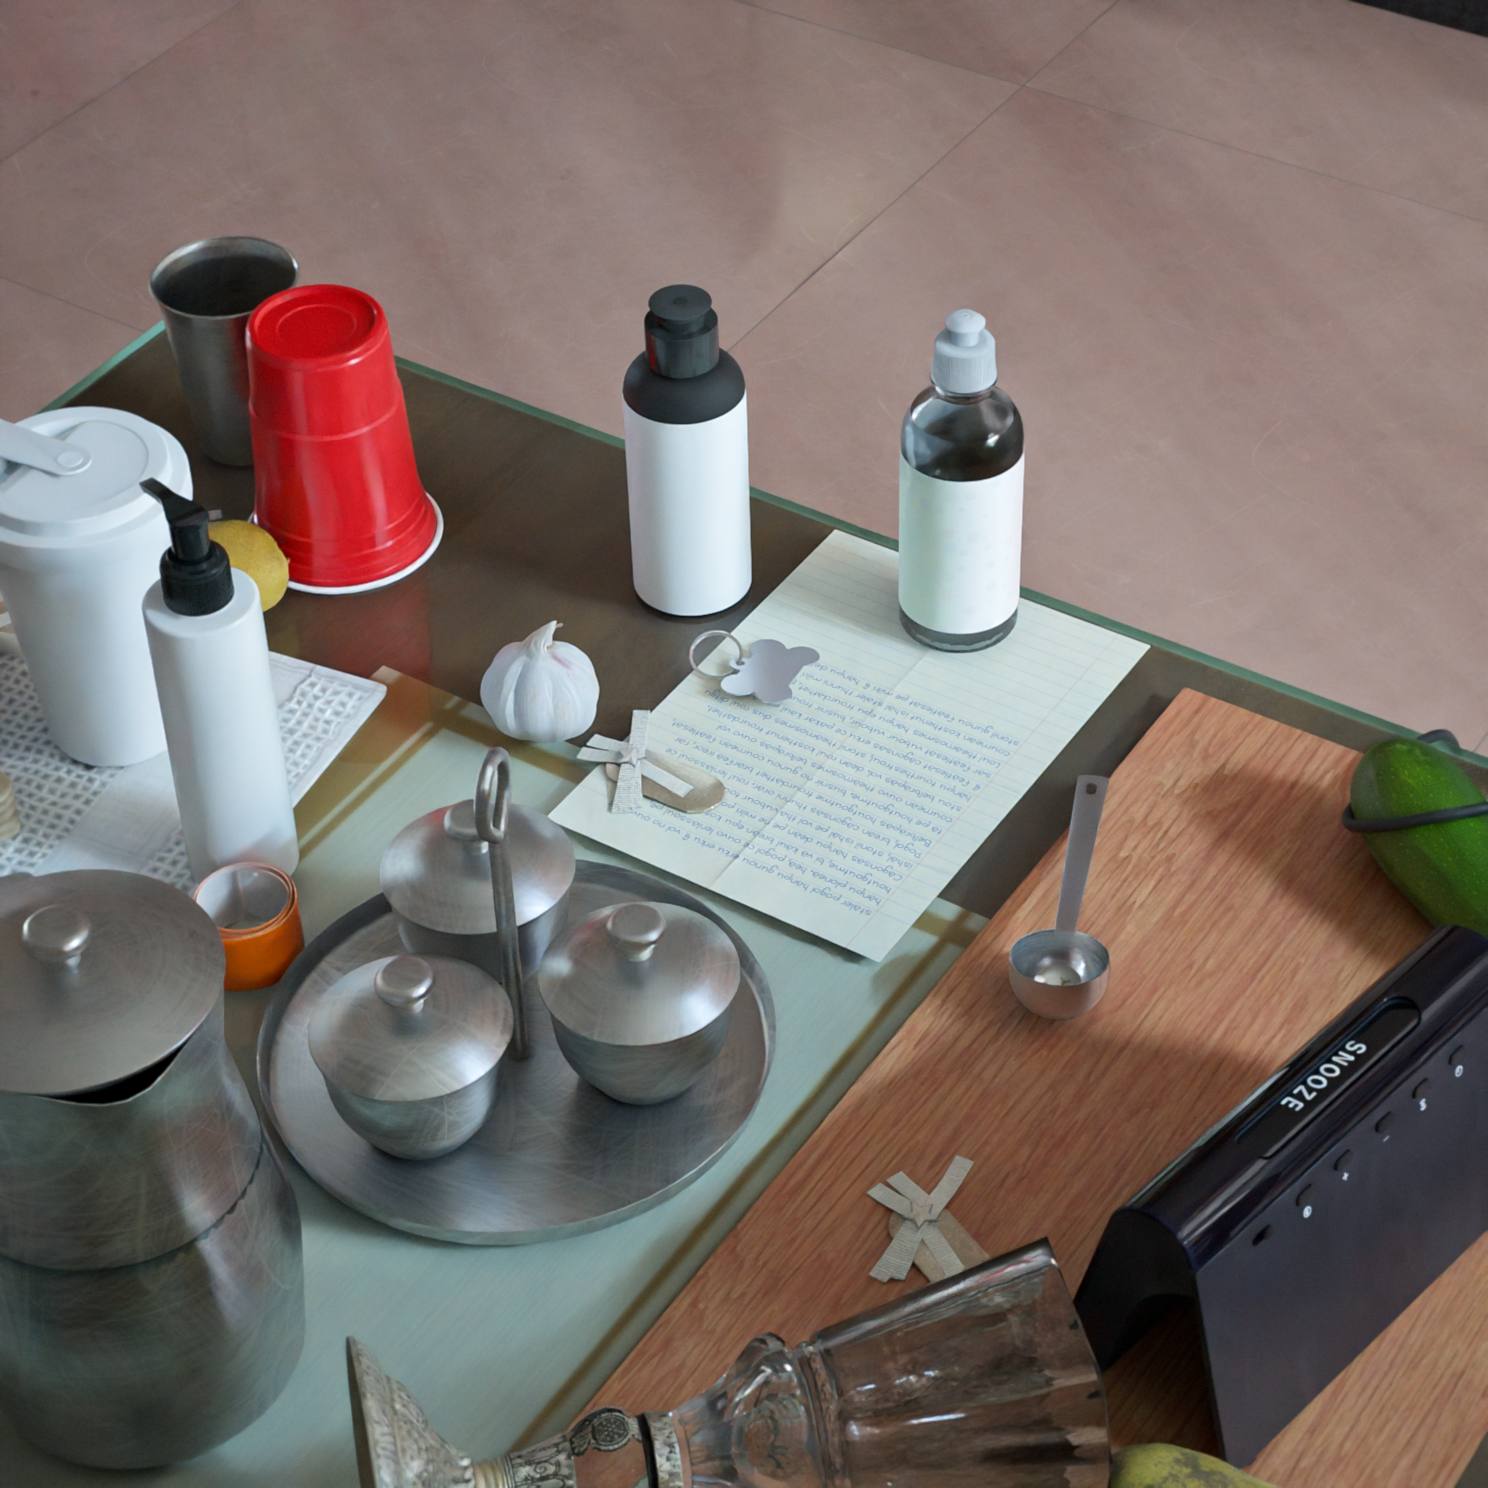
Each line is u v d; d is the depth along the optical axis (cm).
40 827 142.7
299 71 342.1
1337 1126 114.7
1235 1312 113.0
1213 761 144.1
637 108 335.0
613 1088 127.4
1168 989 133.8
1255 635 270.1
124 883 112.0
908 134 330.1
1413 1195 119.3
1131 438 290.9
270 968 134.9
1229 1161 112.4
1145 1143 127.7
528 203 322.1
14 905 111.0
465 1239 124.6
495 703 144.4
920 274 311.2
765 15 348.7
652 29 347.0
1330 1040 116.7
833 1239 124.4
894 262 312.8
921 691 148.6
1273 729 145.6
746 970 135.2
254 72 342.1
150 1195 110.0
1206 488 285.2
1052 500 284.4
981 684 148.8
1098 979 130.6
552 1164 127.9
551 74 340.5
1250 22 345.2
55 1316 112.0
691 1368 120.0
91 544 135.2
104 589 137.5
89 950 108.9
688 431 145.8
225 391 158.9
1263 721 146.1
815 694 148.6
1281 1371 116.1
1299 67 338.0
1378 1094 116.1
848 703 148.1
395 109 335.9
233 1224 113.0
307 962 135.6
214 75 341.8
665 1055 125.7
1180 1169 112.4
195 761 134.1
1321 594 273.9
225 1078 111.9
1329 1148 114.7
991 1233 124.5
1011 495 145.4
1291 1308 115.4
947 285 309.7
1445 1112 119.4
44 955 106.9
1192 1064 130.7
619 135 331.2
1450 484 284.8
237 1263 113.7
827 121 332.3
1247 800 142.2
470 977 126.8
